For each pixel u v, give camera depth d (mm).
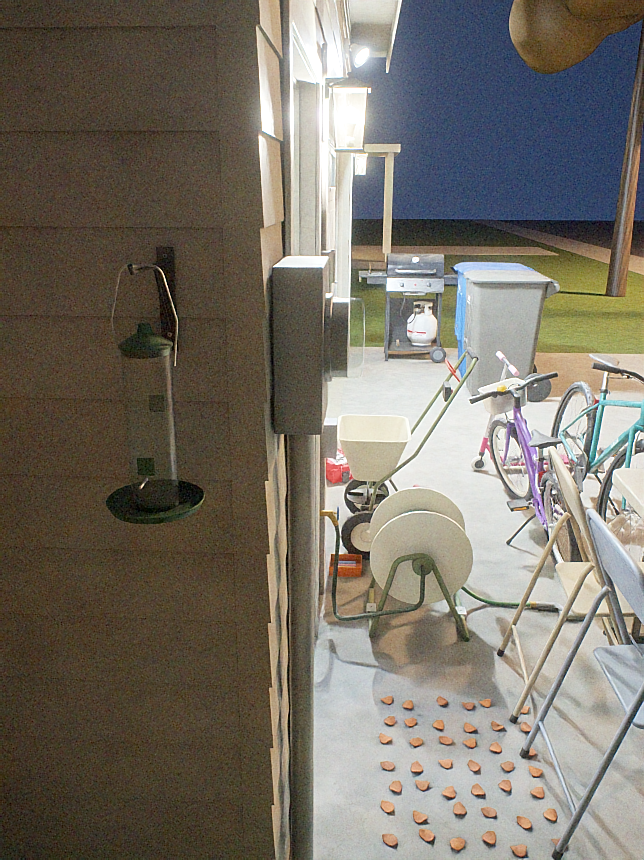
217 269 1264
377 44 7485
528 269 6616
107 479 1401
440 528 2888
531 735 2338
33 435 1380
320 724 2504
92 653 1520
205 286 1273
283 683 1748
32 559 1464
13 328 1322
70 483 1408
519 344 6157
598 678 2744
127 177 1228
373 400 6310
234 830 1639
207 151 1209
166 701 1546
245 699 1527
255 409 1333
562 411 4610
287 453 1701
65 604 1486
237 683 1516
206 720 1552
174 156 1214
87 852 1690
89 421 1366
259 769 1579
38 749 1608
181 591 1461
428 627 3058
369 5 5880
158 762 1596
